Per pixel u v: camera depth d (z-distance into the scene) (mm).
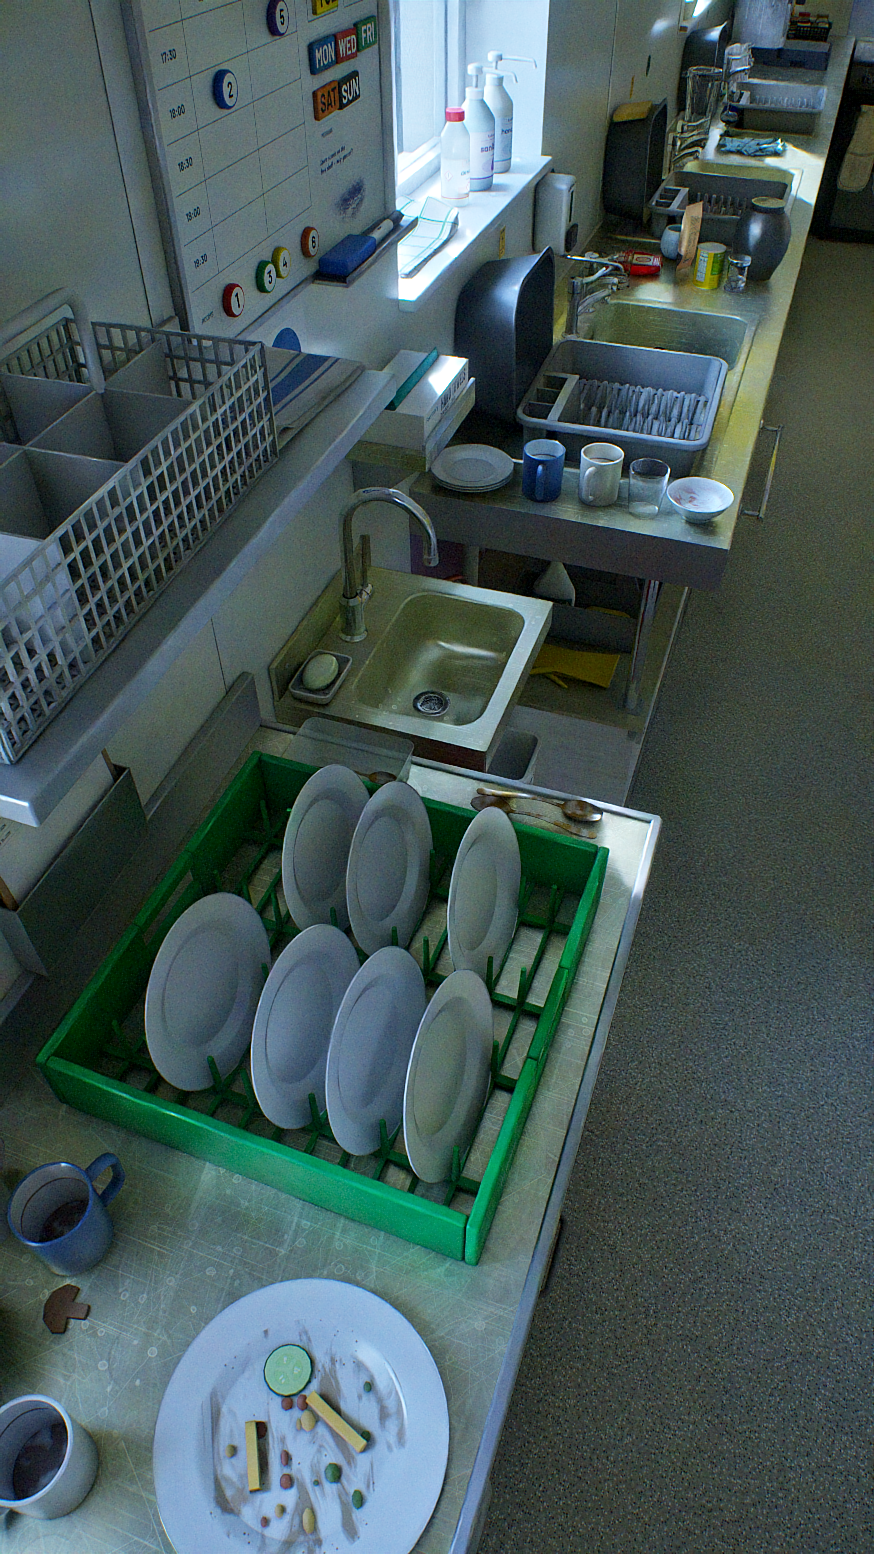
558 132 2460
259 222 1220
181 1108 1020
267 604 1530
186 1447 880
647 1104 2073
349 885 1131
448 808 1306
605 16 2631
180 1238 1026
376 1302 963
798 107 4076
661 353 2276
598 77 2715
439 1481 860
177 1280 997
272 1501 861
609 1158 1994
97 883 1175
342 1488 868
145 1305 981
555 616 2430
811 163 3659
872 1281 1825
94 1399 922
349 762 1505
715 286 2775
